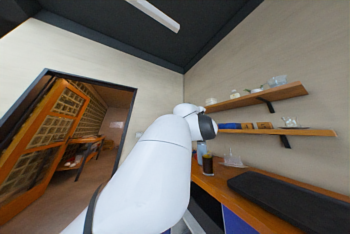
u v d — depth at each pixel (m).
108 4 1.074
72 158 1.988
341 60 0.459
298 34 0.614
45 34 1.045
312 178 0.454
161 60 1.867
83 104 1.685
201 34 1.392
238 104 0.741
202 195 0.776
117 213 0.073
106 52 1.337
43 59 0.964
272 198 0.338
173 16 1.177
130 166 0.107
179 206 0.088
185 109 0.325
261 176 0.494
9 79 0.806
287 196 0.349
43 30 1.049
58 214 0.963
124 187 0.088
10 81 0.805
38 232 0.795
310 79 0.528
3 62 0.822
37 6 1.063
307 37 0.575
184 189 0.100
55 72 0.987
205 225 0.499
